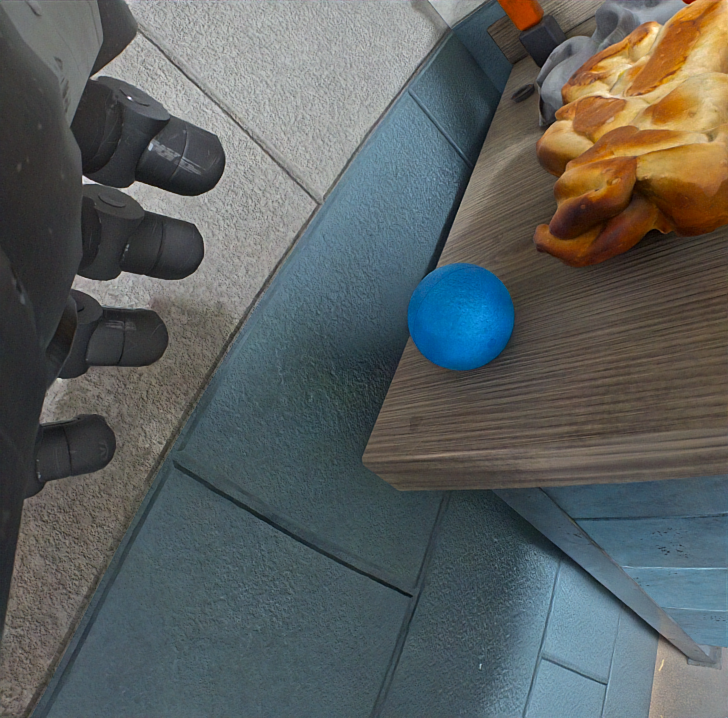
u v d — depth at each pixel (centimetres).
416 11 60.8
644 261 24.5
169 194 31.5
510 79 62.7
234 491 31.1
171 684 25.3
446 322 25.5
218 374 31.9
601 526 38.0
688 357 19.2
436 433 28.4
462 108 62.7
